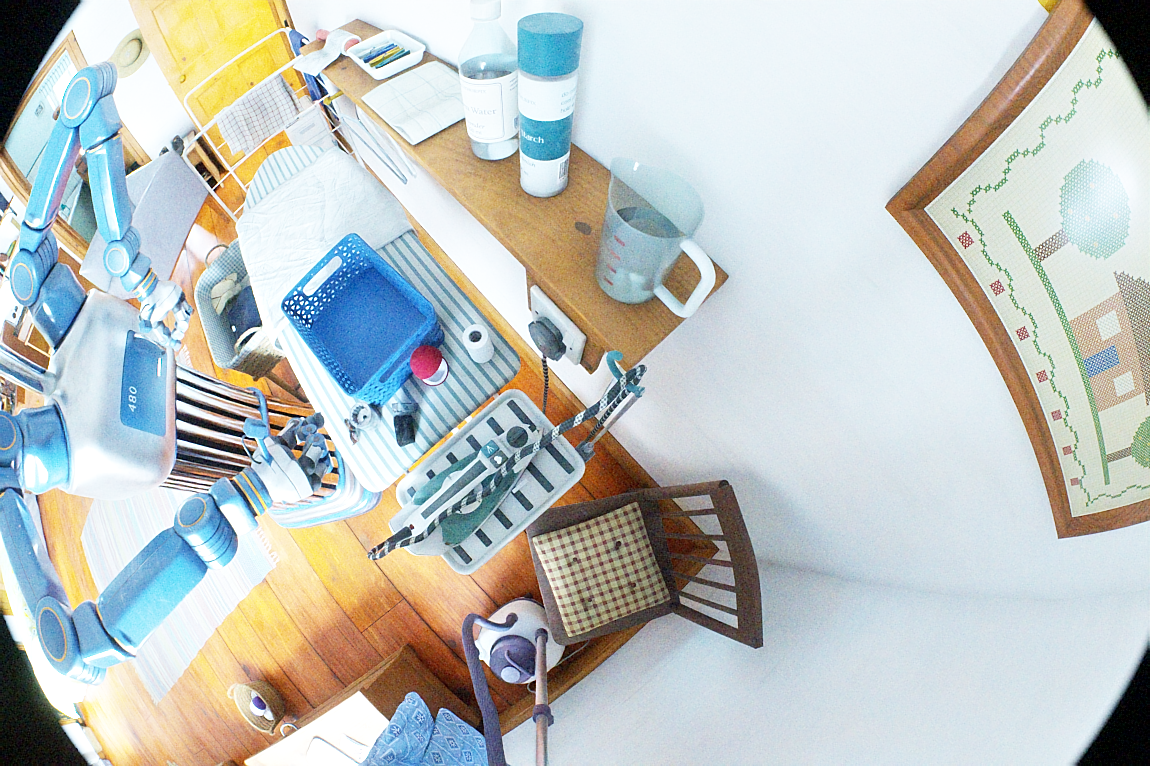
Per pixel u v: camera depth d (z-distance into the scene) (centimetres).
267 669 105.7
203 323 86.3
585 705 94.0
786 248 33.5
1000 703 13.4
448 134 45.3
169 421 46.3
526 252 40.6
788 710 45.4
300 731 65.7
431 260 75.0
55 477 15.9
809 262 32.3
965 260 18.1
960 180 15.0
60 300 19.5
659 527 103.1
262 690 94.3
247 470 34.8
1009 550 23.7
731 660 71.2
